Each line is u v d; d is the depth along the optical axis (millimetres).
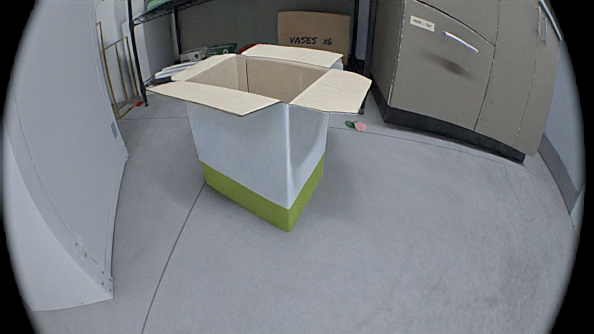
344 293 319
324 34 774
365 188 496
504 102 442
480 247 331
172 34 1065
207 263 353
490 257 301
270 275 346
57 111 159
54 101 144
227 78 463
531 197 399
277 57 422
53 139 148
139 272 310
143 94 855
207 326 267
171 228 401
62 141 182
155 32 886
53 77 127
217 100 221
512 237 312
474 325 204
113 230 363
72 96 220
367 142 635
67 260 146
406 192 483
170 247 367
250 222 427
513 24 240
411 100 588
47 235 103
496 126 515
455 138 683
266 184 360
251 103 221
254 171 359
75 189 220
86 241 222
